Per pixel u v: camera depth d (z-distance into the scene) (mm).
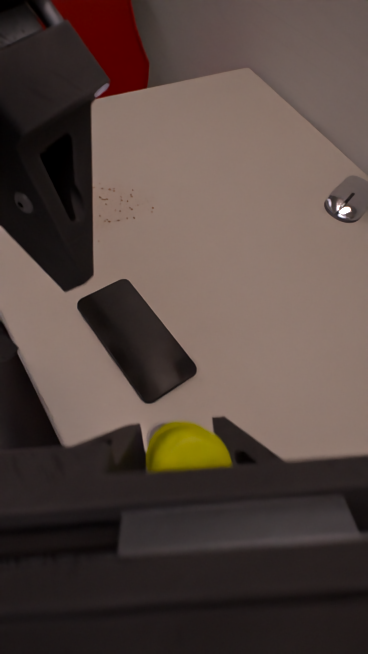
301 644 56
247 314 519
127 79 968
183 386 458
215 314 513
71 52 101
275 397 466
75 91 100
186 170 643
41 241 122
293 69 756
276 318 522
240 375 474
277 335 509
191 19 931
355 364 503
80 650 58
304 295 548
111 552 75
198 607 60
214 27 881
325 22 669
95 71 105
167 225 578
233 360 483
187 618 60
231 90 776
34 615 60
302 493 74
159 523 73
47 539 81
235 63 871
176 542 69
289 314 528
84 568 64
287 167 681
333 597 59
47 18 104
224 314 515
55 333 469
